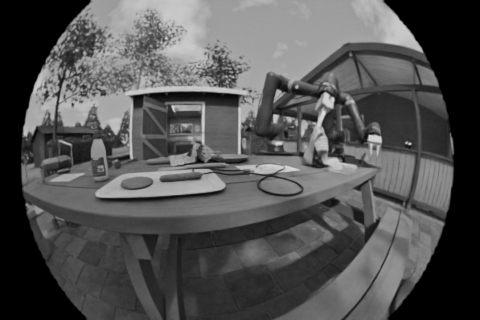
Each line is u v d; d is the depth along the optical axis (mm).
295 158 913
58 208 80
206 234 1131
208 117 3921
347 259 612
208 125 3961
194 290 528
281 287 553
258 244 1007
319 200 295
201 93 3718
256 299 484
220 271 714
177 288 276
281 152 1078
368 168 522
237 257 858
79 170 380
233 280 639
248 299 488
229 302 467
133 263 184
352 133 6244
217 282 616
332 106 504
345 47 1347
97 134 263
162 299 203
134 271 175
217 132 4086
